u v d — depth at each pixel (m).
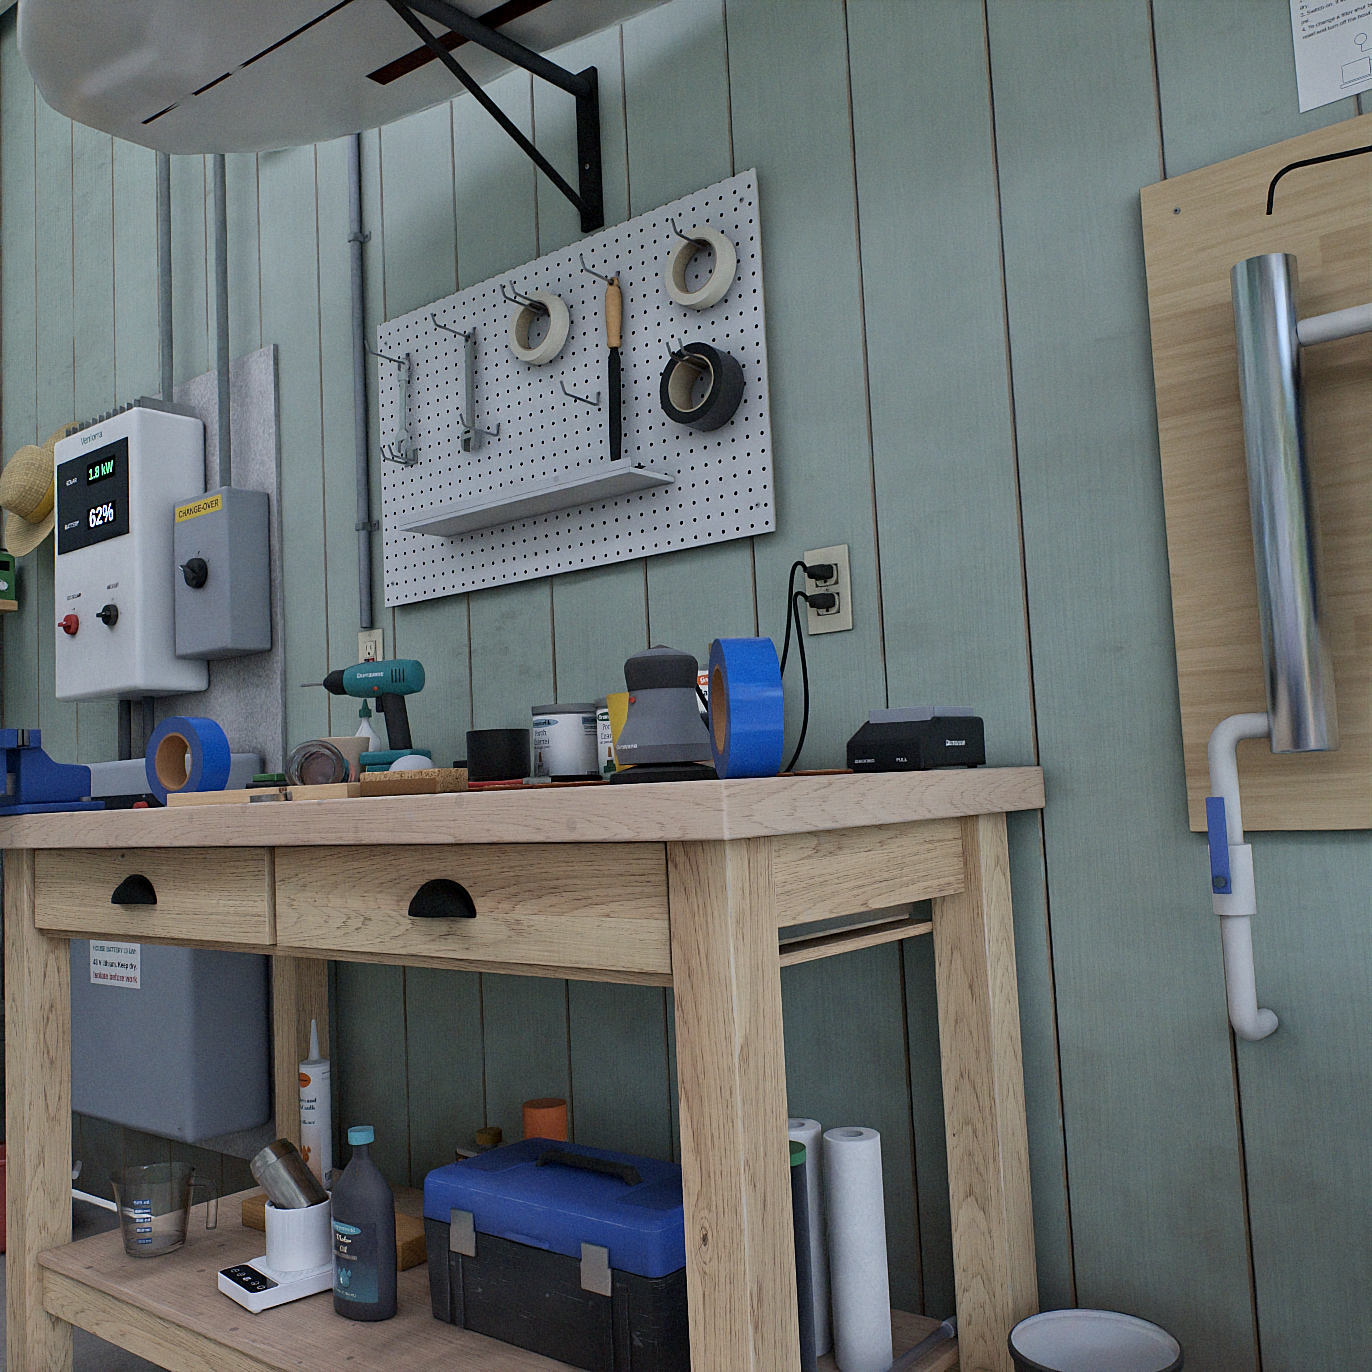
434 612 2.284
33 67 2.039
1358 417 1.329
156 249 2.951
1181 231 1.451
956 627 1.634
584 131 2.069
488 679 2.188
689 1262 1.136
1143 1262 1.459
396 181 2.394
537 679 2.112
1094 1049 1.503
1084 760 1.522
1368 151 1.305
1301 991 1.364
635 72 2.019
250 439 2.655
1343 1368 1.326
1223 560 1.410
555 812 1.197
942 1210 1.619
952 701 1.634
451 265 2.286
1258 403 1.305
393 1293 1.642
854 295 1.748
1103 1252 1.488
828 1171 1.455
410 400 2.310
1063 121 1.565
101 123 2.206
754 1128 1.119
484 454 2.179
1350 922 1.336
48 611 3.233
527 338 2.102
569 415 2.053
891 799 1.275
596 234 2.029
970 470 1.629
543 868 1.284
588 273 2.037
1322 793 1.339
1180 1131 1.438
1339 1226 1.333
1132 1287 1.466
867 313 1.733
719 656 1.193
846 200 1.761
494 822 1.249
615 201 2.037
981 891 1.482
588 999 2.016
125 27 1.904
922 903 1.651
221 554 2.529
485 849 1.339
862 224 1.743
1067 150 1.561
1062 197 1.563
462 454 2.215
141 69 2.021
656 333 1.942
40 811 1.904
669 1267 1.410
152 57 1.985
